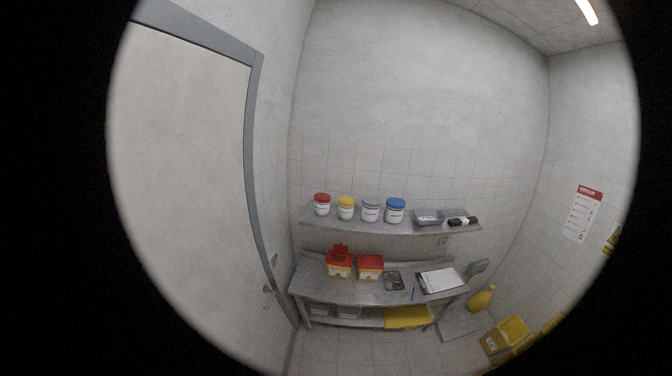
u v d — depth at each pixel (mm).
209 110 301
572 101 691
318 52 877
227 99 371
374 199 831
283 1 517
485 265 958
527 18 656
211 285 166
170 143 171
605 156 292
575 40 460
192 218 209
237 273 322
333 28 869
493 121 959
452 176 971
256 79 503
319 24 862
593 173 400
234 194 420
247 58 421
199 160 270
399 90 915
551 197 813
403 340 659
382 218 855
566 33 489
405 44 896
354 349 532
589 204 357
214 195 319
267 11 445
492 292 947
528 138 990
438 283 781
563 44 617
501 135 971
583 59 479
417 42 898
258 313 314
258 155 598
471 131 955
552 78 917
